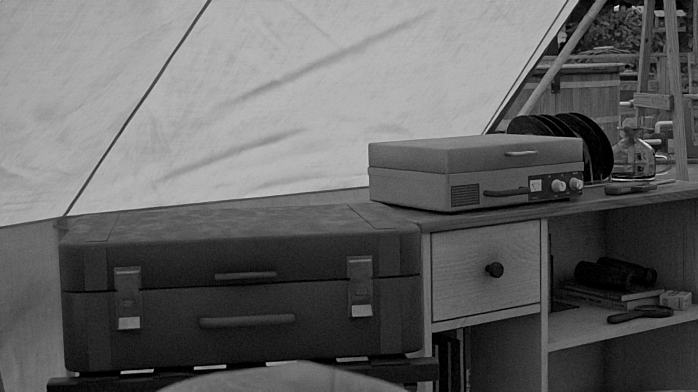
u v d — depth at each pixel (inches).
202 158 102.02
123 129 93.83
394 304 66.56
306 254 65.54
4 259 96.42
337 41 94.04
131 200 103.78
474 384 95.12
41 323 100.27
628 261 107.66
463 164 82.98
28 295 98.99
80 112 85.85
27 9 69.63
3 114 78.69
